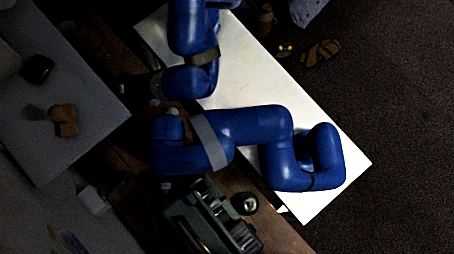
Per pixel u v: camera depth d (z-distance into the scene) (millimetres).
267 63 1328
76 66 761
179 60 1322
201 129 762
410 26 2222
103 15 2189
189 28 805
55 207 757
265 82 1311
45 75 743
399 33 2210
